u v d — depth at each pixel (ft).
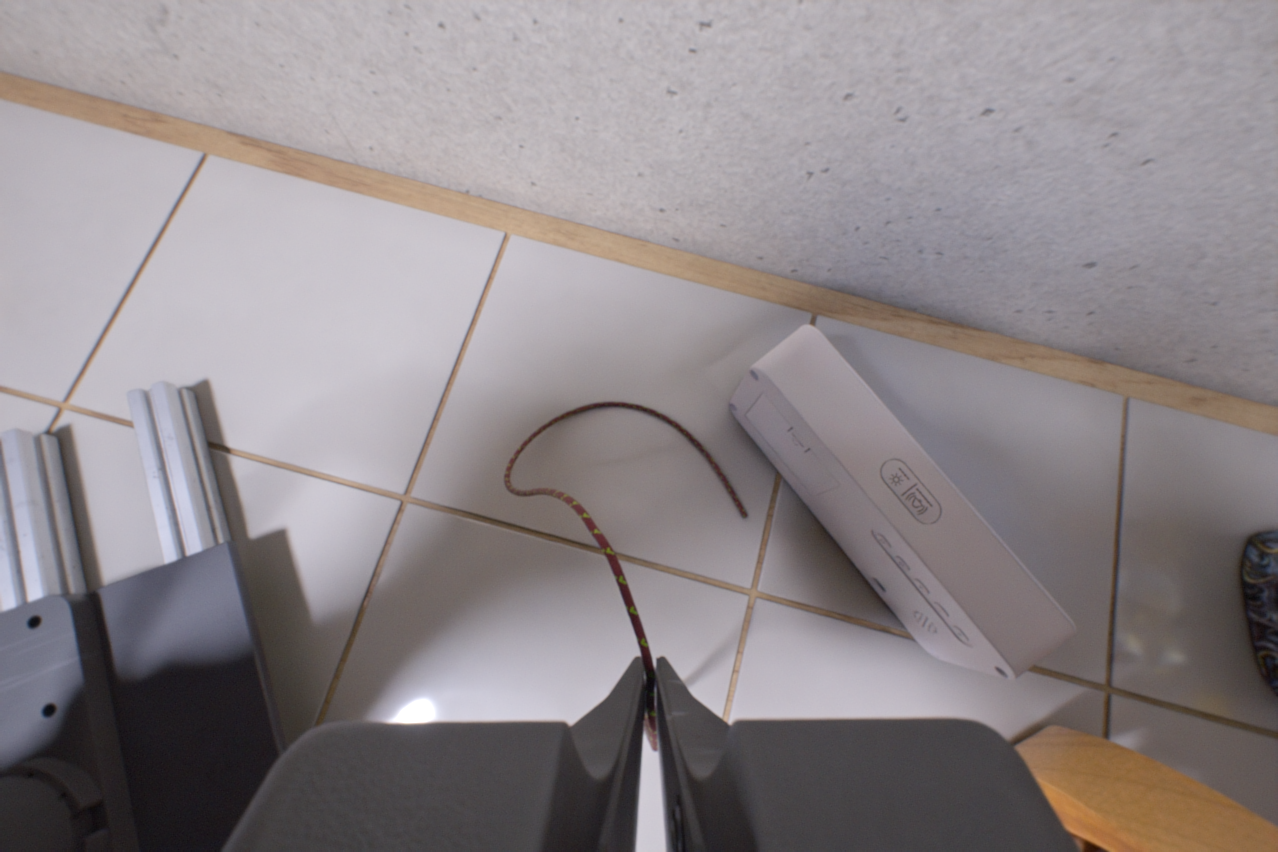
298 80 0.905
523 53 0.741
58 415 0.921
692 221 0.989
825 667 0.881
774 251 1.011
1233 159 0.628
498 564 0.893
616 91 0.760
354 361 0.962
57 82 1.090
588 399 0.966
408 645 0.858
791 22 0.610
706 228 0.998
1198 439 1.006
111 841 0.677
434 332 0.982
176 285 0.979
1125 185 0.695
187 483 0.835
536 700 0.848
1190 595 0.937
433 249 1.020
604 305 1.010
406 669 0.850
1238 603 0.938
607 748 0.252
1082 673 0.898
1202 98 0.575
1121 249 0.795
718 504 0.934
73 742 0.700
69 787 0.665
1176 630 0.922
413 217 1.034
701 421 0.967
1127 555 0.948
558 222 1.054
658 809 0.821
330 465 0.917
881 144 0.731
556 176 0.968
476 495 0.918
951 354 1.022
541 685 0.854
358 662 0.848
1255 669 0.913
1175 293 0.850
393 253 1.014
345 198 1.036
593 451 0.945
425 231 1.028
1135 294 0.875
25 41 0.993
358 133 0.997
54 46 0.985
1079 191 0.721
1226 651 0.918
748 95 0.712
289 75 0.899
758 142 0.781
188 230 1.005
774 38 0.632
